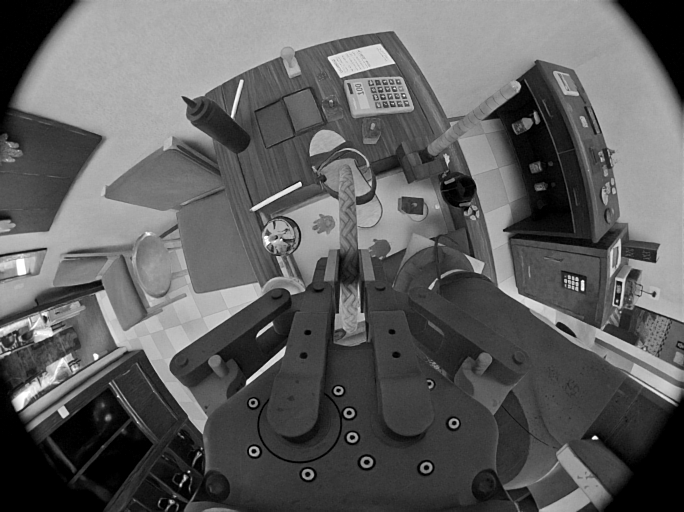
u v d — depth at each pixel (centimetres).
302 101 37.8
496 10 24.1
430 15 30.7
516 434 9.0
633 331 120.3
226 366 5.7
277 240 37.4
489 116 117.4
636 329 117.3
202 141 57.9
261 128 39.3
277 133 39.6
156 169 43.6
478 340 5.9
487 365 5.1
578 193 60.0
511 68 56.4
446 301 8.0
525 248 114.6
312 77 38.3
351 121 39.9
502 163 129.9
